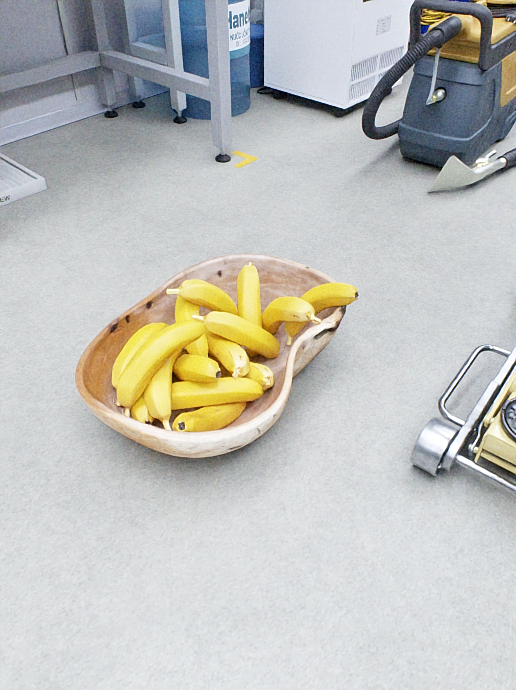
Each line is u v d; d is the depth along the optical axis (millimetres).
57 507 806
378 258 1278
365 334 1084
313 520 791
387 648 667
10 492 824
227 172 1600
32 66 1656
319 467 857
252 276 989
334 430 910
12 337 1077
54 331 1090
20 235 1349
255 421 744
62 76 1788
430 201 1475
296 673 647
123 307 1145
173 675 646
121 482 837
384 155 1685
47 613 697
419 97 1499
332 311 975
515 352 900
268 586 722
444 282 1210
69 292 1182
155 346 791
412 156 1608
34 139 1770
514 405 812
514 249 1306
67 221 1398
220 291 936
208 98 1555
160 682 640
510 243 1325
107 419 753
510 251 1300
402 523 788
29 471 851
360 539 770
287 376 808
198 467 857
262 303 1062
